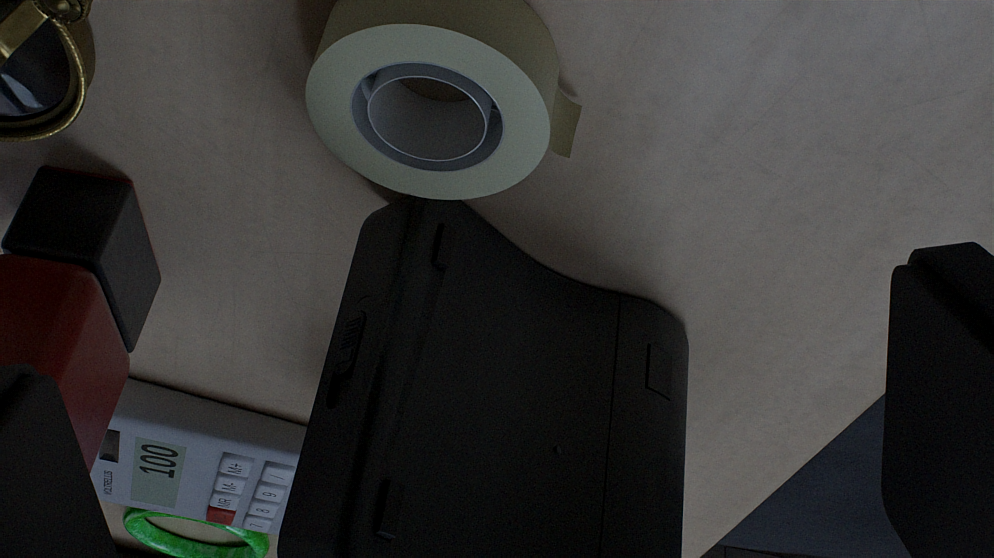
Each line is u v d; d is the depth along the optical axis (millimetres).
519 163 233
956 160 240
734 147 247
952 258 91
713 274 290
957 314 84
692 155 251
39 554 90
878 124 234
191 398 398
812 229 268
